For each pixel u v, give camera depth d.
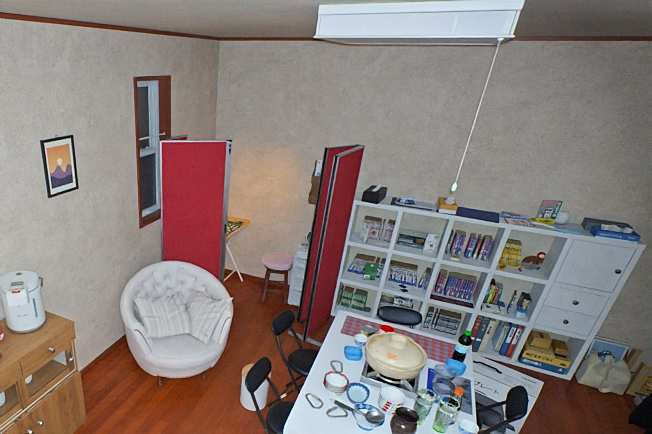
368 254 4.051
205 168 3.557
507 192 3.338
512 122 3.153
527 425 2.943
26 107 2.290
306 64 3.673
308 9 1.662
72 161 2.673
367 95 3.541
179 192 3.623
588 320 3.158
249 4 1.550
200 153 3.494
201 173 3.573
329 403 2.119
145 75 3.117
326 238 3.327
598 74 2.837
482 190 3.413
